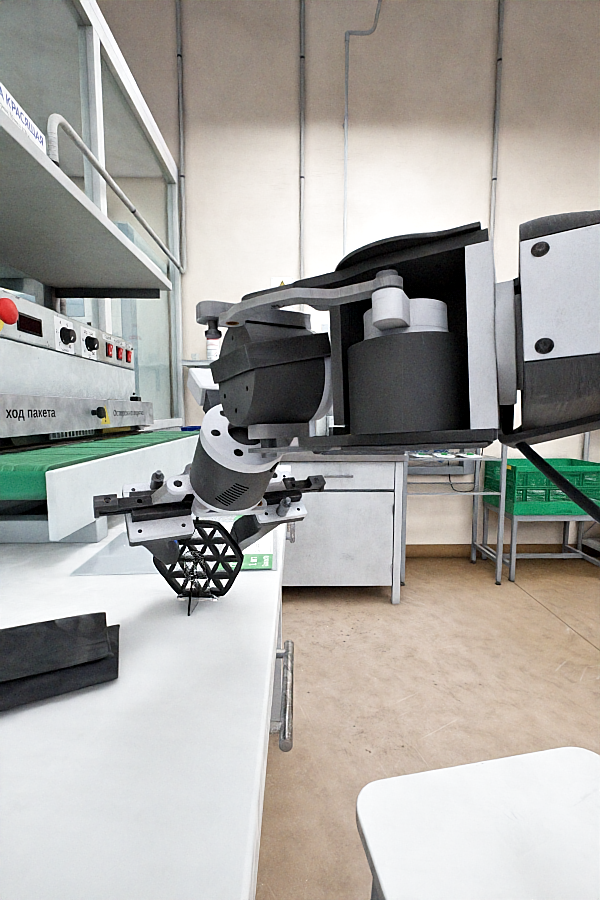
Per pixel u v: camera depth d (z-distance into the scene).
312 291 0.174
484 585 2.394
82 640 0.276
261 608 0.353
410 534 2.847
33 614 0.342
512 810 0.430
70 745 0.209
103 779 0.189
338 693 1.478
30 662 0.250
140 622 0.330
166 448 0.806
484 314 0.159
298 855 0.940
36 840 0.162
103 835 0.164
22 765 0.197
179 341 2.650
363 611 2.082
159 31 2.518
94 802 0.178
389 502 2.108
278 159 2.599
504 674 1.586
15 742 0.210
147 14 2.508
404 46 2.545
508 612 2.073
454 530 2.848
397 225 2.647
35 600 0.368
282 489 0.329
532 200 2.643
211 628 0.321
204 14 2.512
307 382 0.216
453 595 2.264
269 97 2.563
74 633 0.281
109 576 0.421
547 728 1.316
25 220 0.770
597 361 0.128
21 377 0.715
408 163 2.611
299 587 2.364
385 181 2.620
